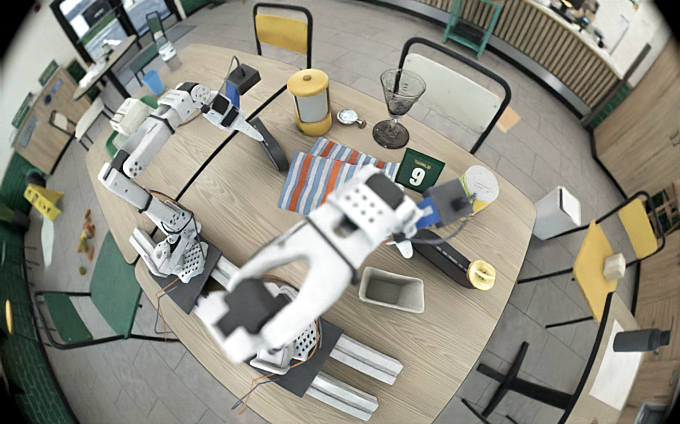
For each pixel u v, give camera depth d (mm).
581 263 708
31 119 770
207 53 716
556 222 992
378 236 175
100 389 807
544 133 1525
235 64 665
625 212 571
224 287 432
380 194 192
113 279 703
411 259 450
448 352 388
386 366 350
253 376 375
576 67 1225
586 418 255
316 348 356
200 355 382
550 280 1128
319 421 346
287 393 365
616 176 1270
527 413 840
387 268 445
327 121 515
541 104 1663
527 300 1099
